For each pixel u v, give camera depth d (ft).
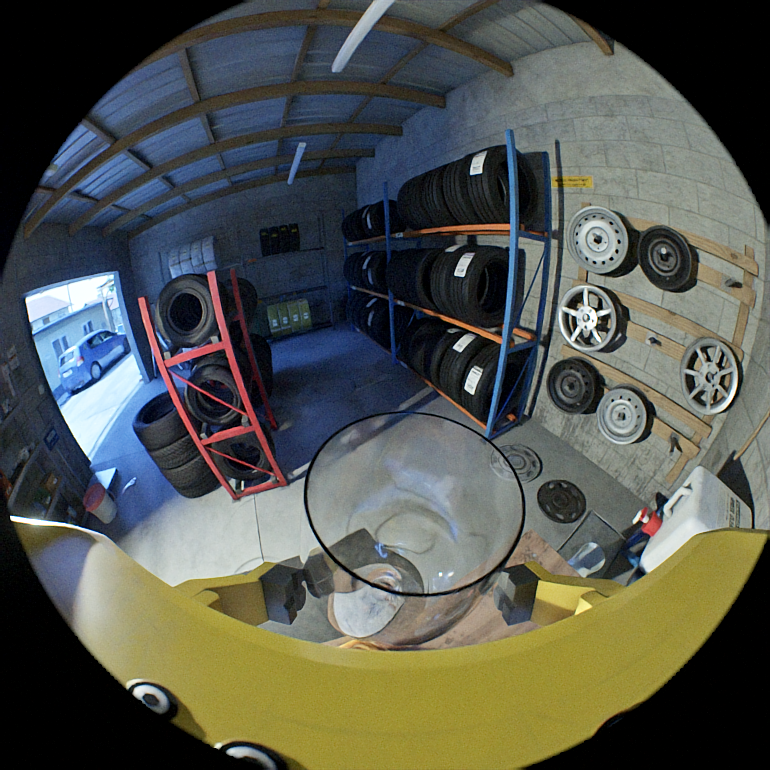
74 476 2.969
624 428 3.723
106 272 5.990
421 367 8.206
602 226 3.012
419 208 5.755
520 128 3.733
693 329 2.135
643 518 1.237
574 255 3.822
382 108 6.006
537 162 3.994
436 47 2.173
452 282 5.484
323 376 10.238
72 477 2.842
